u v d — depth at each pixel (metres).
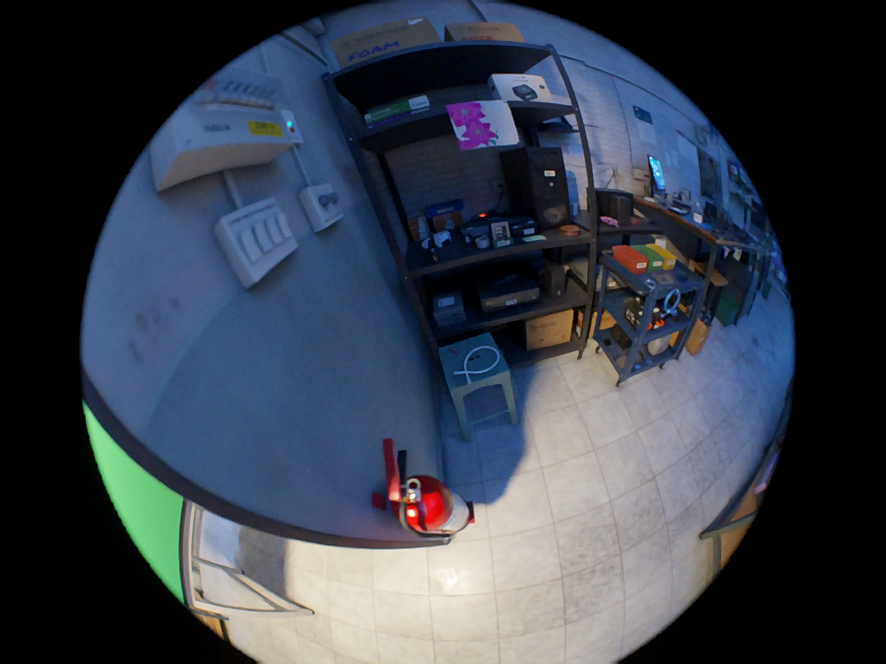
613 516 0.643
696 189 0.661
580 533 0.661
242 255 0.216
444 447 1.208
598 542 0.587
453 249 0.971
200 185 0.123
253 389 0.244
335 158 0.592
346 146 0.702
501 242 0.850
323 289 0.480
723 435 0.484
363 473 0.455
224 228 0.178
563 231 0.828
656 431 0.809
